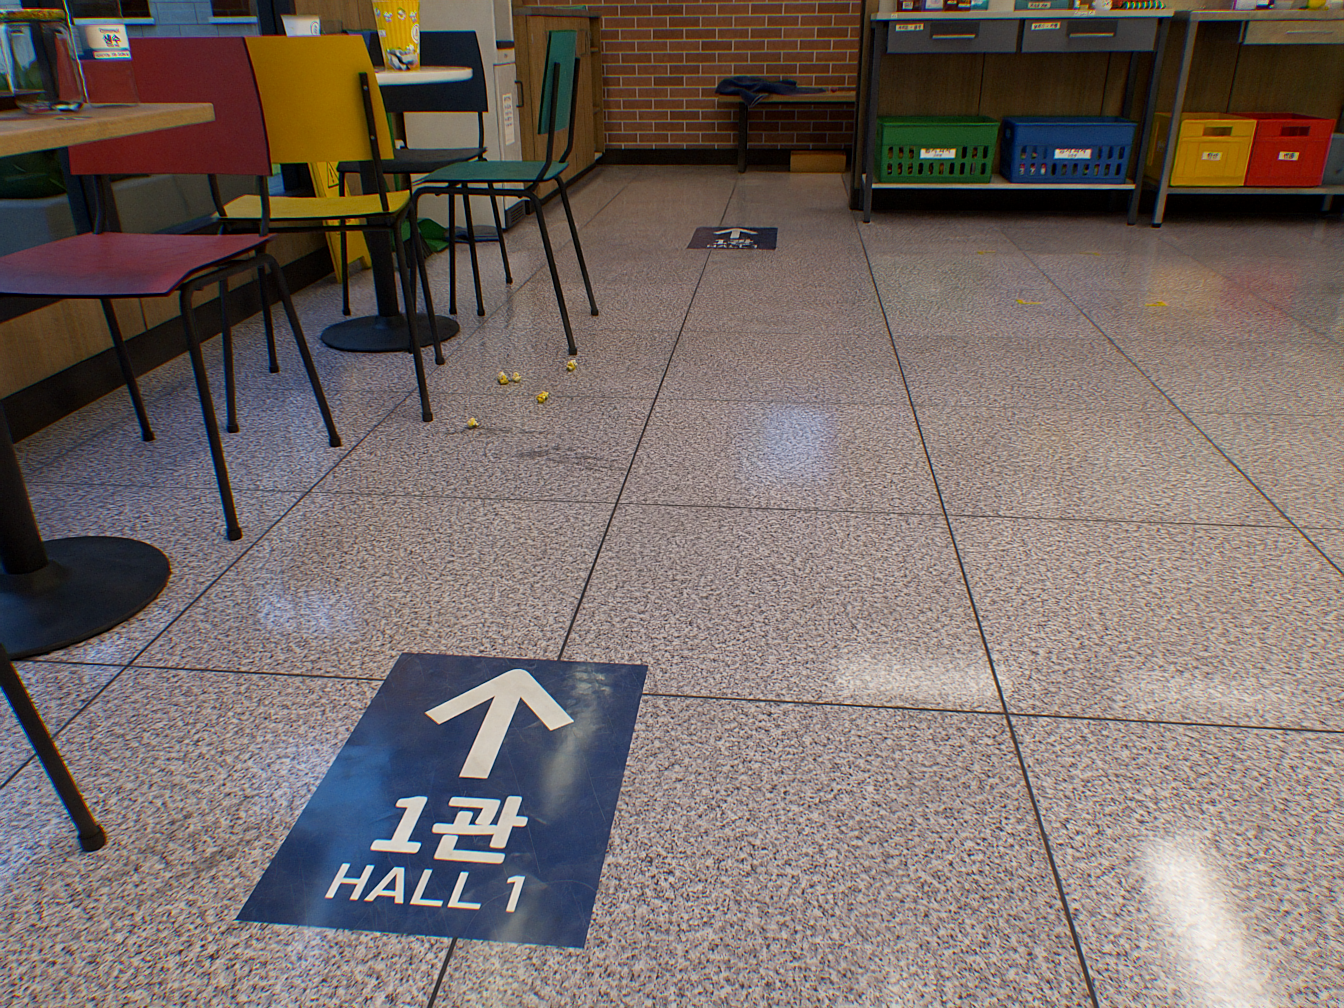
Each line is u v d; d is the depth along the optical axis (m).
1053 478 2.059
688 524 1.886
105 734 1.340
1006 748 1.296
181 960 1.013
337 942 1.031
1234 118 4.495
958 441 2.246
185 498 2.014
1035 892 1.081
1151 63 4.614
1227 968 0.992
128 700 1.408
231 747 1.313
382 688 1.426
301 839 1.162
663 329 3.097
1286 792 1.217
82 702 1.405
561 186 3.068
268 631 1.566
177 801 1.222
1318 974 0.985
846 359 2.802
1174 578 1.686
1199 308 3.257
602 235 4.495
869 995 0.969
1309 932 1.030
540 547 1.809
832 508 1.942
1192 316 3.171
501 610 1.615
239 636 1.554
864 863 1.121
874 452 2.193
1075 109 4.746
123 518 1.934
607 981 0.986
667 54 6.450
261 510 1.960
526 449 2.229
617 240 4.387
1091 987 0.974
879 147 4.622
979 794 1.219
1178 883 1.091
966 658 1.480
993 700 1.388
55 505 1.990
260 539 1.848
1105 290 3.487
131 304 2.682
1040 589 1.658
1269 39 4.164
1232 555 1.756
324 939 1.035
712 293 3.505
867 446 2.225
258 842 1.159
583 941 1.028
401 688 1.425
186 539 1.851
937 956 1.009
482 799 1.219
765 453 2.194
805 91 6.126
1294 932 1.031
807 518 1.904
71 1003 0.970
